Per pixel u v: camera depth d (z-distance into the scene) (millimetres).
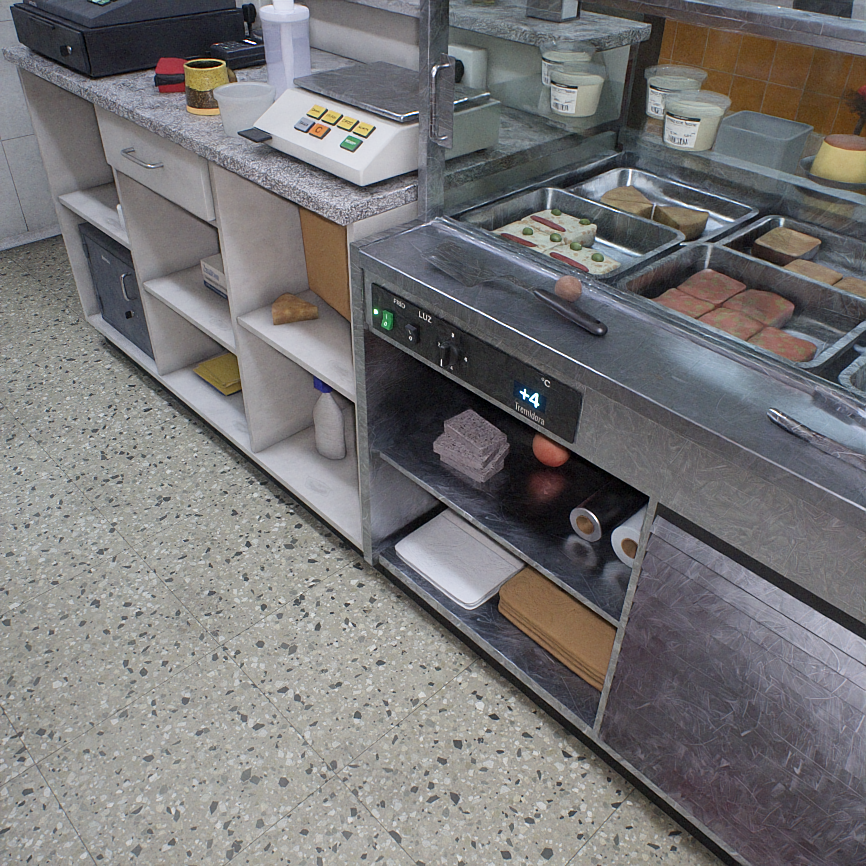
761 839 1216
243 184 1691
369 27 1998
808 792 1113
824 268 1377
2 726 1586
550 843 1427
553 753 1563
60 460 2226
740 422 976
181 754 1547
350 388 1618
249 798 1481
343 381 1637
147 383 2528
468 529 1832
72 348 2681
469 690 1671
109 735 1575
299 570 1923
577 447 1170
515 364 1177
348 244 1383
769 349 1154
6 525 2024
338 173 1387
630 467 1098
